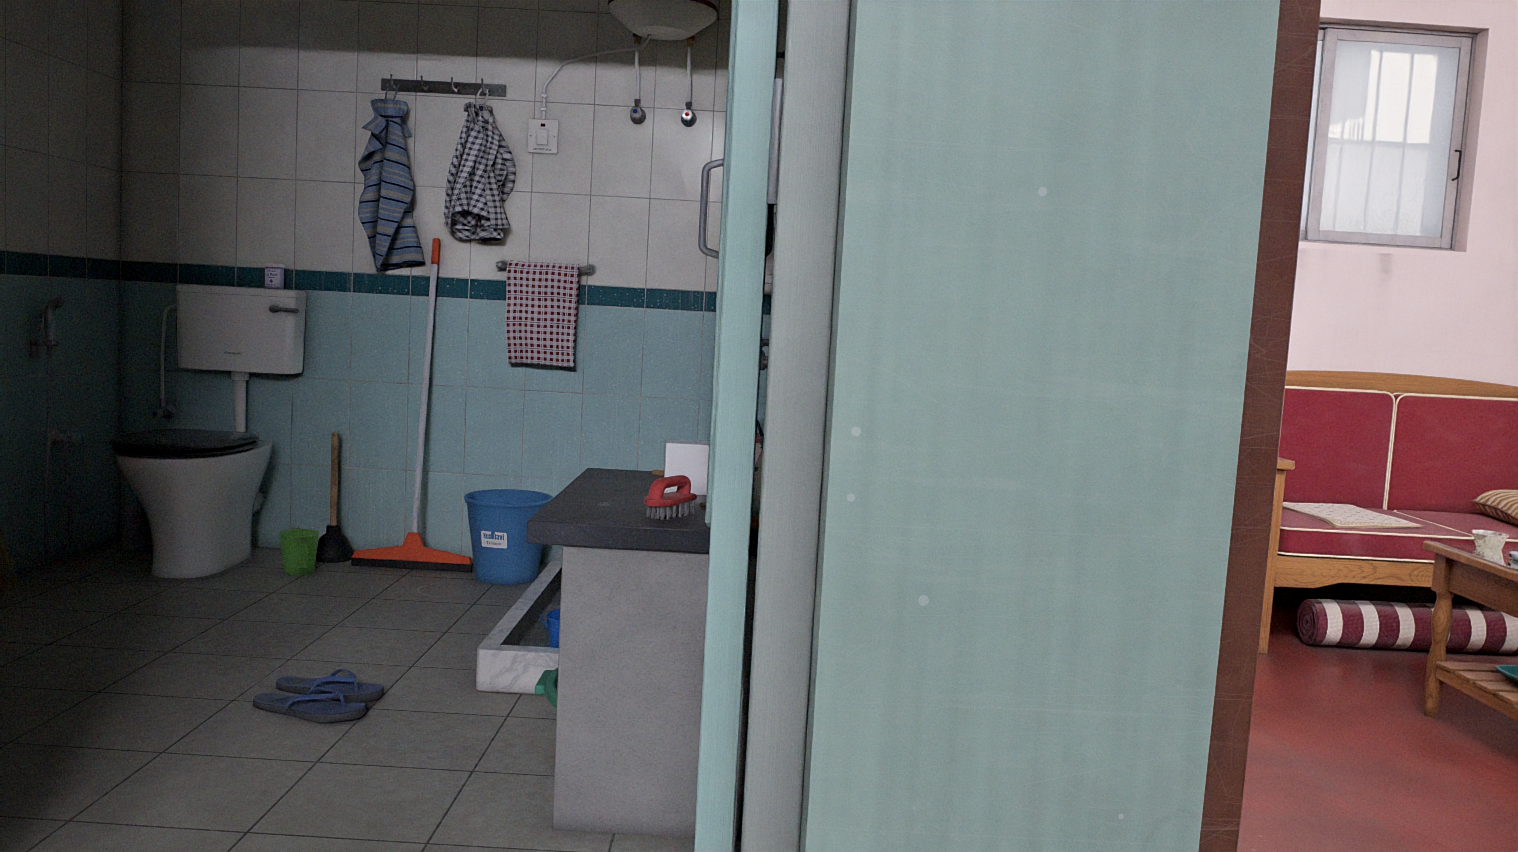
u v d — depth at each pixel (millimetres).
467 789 2083
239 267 3851
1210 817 748
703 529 1889
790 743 774
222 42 3778
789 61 730
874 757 713
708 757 873
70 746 2164
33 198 3363
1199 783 714
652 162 3814
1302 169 706
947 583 702
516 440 3907
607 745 1927
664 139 3807
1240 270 683
